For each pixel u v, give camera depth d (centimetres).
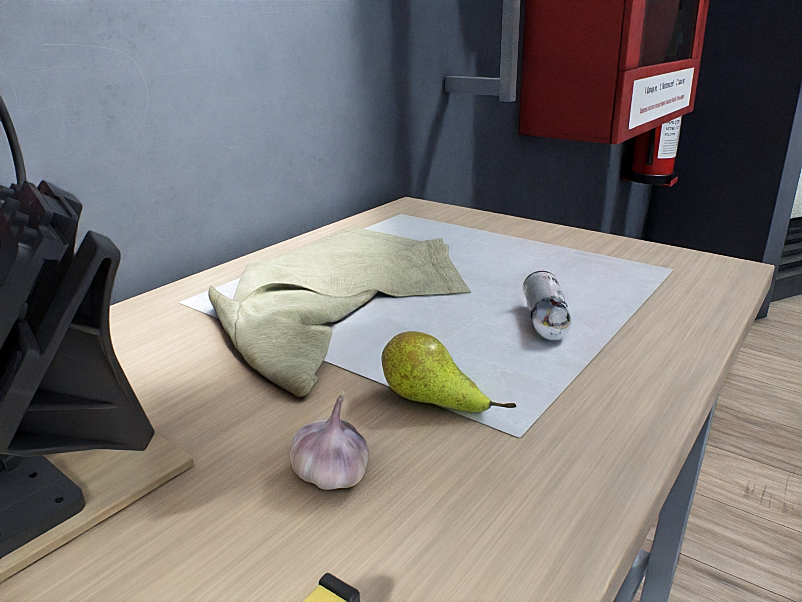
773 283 227.5
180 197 81.1
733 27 213.4
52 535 38.7
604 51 134.3
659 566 101.4
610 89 136.3
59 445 27.8
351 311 68.9
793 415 175.2
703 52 226.9
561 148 176.6
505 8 110.1
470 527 40.4
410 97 115.2
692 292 74.2
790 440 164.8
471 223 100.3
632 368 58.4
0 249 25.1
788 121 201.4
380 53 105.7
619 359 59.9
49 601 35.2
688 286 75.9
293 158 95.5
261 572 37.2
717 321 67.0
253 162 89.4
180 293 76.2
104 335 26.6
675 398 53.6
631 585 99.8
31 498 40.4
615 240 91.9
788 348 211.1
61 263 30.3
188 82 77.9
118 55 69.9
